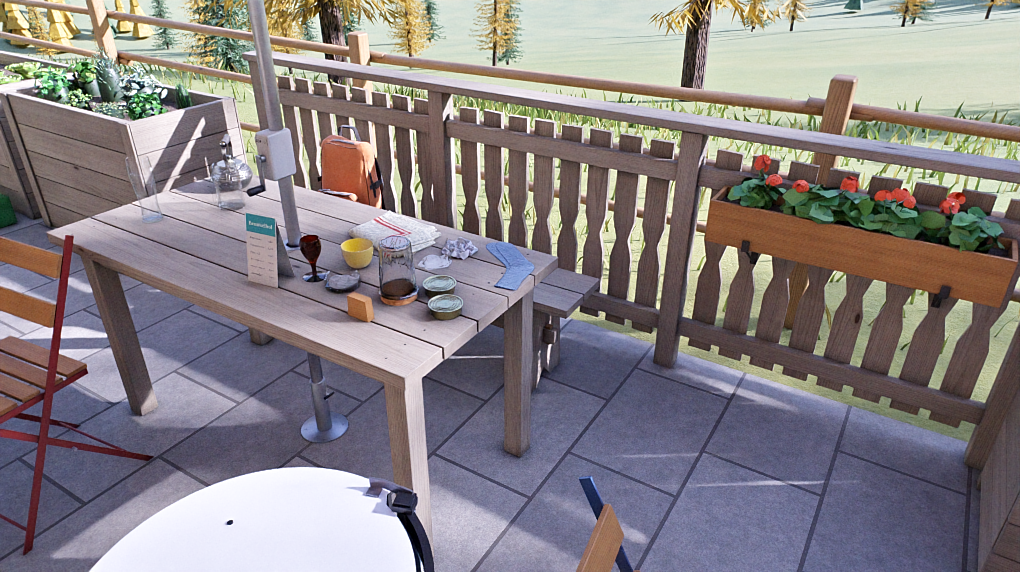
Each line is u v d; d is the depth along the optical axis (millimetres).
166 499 2263
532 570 2025
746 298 2651
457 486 2313
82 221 2355
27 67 4330
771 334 2657
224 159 2528
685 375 2859
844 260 2180
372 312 1804
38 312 2005
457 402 2700
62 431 2551
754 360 2741
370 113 3229
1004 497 1919
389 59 3886
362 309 1788
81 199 3815
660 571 2024
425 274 2030
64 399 2714
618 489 2304
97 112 3568
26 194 4154
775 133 2294
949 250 2012
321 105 3377
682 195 2552
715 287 2701
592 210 2853
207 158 3664
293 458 2428
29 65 4334
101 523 2177
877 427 2582
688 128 2416
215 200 2526
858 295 2423
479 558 2061
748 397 2734
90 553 2078
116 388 2775
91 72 4009
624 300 2938
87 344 3048
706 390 2772
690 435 2538
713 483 2329
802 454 2454
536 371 2741
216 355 2976
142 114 3428
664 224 2707
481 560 2055
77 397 2725
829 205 2163
